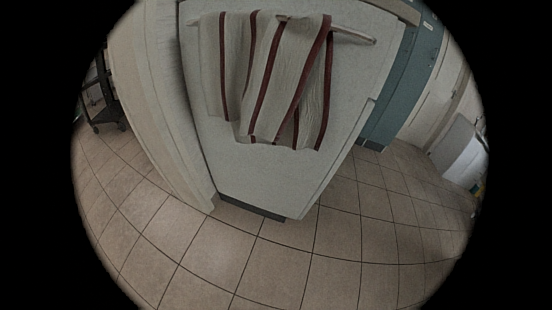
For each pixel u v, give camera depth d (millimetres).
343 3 136
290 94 206
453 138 1082
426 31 489
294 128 270
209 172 603
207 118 372
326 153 335
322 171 379
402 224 749
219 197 751
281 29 154
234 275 492
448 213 801
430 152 1498
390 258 579
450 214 790
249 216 717
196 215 663
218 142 426
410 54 682
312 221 741
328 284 497
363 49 175
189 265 476
